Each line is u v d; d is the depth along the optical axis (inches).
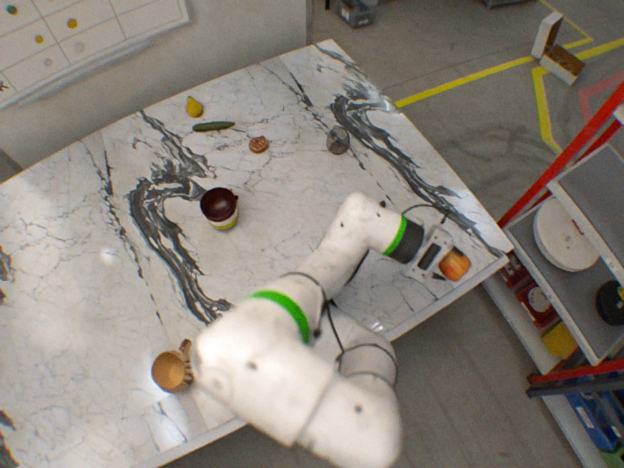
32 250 45.61
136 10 45.81
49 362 39.05
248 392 15.47
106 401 37.59
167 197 49.62
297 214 48.74
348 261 31.18
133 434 36.18
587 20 130.11
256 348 16.27
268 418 15.32
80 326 41.32
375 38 111.34
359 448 14.75
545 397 59.94
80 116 55.62
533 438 61.28
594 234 39.92
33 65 42.94
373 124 55.96
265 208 49.06
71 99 51.94
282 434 15.33
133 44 50.09
